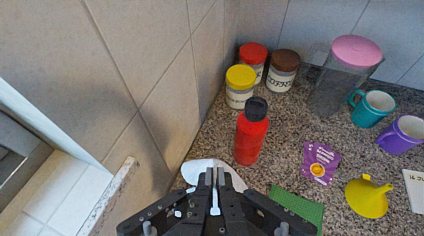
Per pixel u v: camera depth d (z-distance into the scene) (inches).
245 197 6.76
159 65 15.16
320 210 22.54
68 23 8.20
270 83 30.55
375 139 26.83
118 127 13.02
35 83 7.76
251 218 6.81
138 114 14.60
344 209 22.75
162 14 13.61
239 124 20.18
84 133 10.65
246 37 32.77
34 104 7.95
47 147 14.71
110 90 11.43
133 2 10.99
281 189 23.85
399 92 29.01
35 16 7.10
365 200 21.83
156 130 17.76
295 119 28.97
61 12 7.84
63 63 8.52
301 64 31.74
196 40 19.61
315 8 25.80
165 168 22.16
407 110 28.83
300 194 23.81
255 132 19.59
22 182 13.81
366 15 24.26
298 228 5.35
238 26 31.78
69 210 13.08
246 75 26.71
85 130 10.65
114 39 10.59
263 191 24.19
